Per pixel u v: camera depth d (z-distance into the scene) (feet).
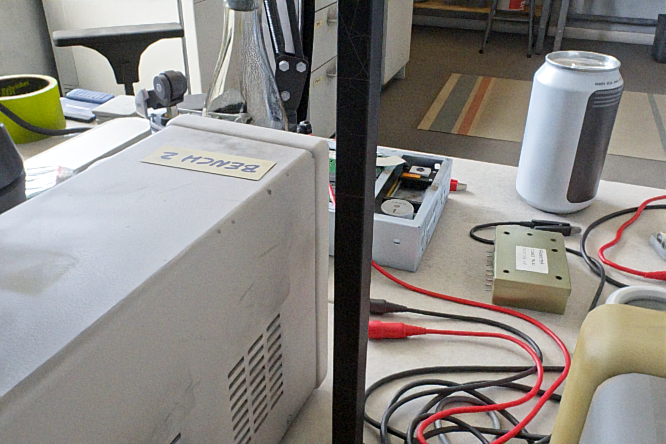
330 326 1.258
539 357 1.156
